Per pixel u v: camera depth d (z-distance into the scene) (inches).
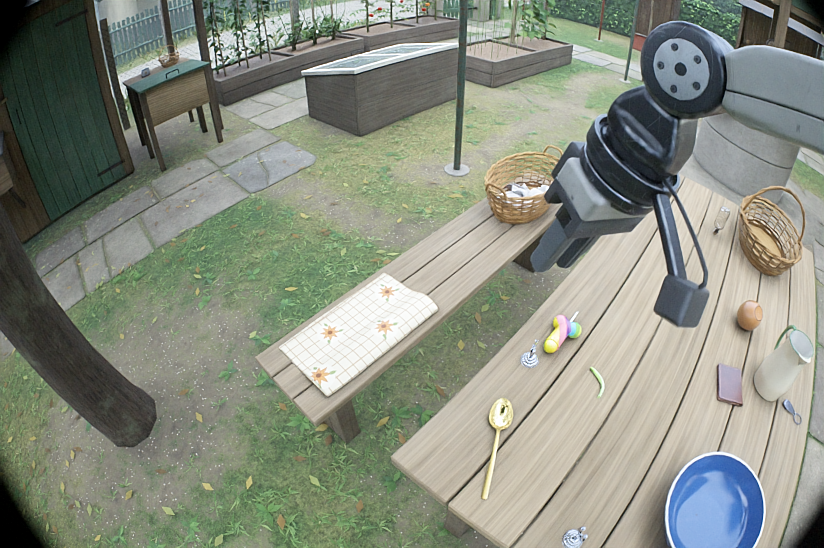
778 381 25.69
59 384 38.61
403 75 126.75
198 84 111.63
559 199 11.14
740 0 183.56
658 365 31.64
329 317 51.26
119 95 139.89
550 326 35.30
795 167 135.60
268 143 125.98
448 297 54.03
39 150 84.34
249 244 88.97
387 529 46.94
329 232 91.58
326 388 43.06
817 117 4.37
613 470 25.17
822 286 77.62
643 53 7.22
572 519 22.80
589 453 26.40
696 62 6.26
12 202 82.34
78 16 73.88
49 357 36.25
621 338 34.03
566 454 26.52
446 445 27.50
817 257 86.83
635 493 23.95
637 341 33.69
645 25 250.61
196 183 109.66
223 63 154.31
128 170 115.45
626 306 36.79
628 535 21.28
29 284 32.62
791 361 24.42
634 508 22.72
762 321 34.34
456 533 44.76
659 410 28.41
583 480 24.88
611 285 38.87
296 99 156.00
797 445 23.14
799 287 37.88
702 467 22.81
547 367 32.19
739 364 30.74
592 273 40.14
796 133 4.89
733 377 29.33
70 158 95.16
